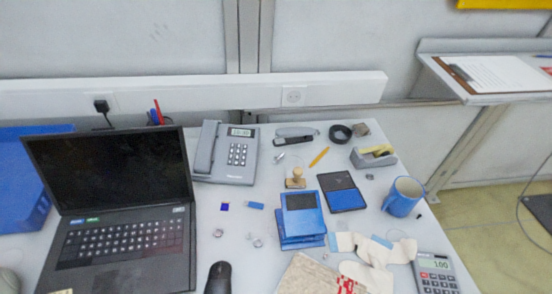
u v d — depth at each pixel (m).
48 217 0.743
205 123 0.887
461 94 0.829
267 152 0.952
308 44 0.944
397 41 0.984
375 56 1.015
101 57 0.875
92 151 0.650
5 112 0.879
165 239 0.704
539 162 1.723
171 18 0.823
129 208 0.751
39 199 0.713
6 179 0.811
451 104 1.187
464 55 1.005
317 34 0.923
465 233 1.625
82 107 0.905
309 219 0.704
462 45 0.997
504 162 1.665
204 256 0.697
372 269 0.672
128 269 0.649
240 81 0.932
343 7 0.872
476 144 1.470
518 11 0.969
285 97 0.982
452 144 1.463
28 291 0.620
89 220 0.726
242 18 0.835
